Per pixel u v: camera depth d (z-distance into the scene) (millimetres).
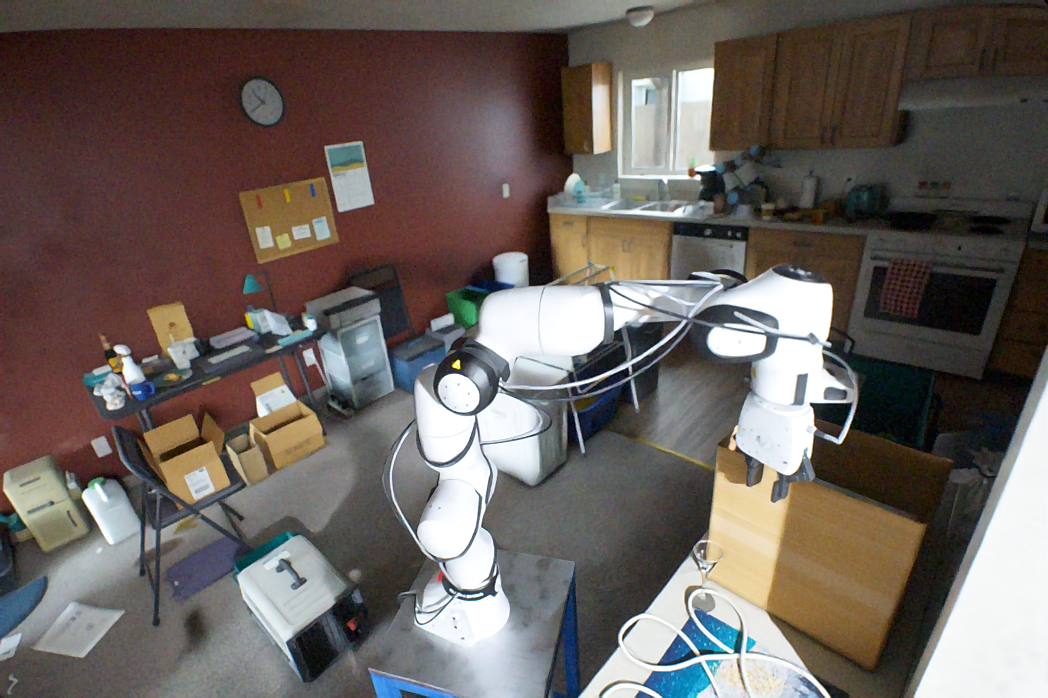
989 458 1869
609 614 2013
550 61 4795
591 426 3159
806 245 3528
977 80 2832
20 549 2692
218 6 2427
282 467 3133
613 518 2480
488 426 2808
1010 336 2958
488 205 4673
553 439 2757
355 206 3736
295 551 2098
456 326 4355
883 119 3218
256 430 3120
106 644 2108
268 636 1912
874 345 3452
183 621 2181
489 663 1070
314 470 3085
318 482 2975
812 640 904
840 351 3719
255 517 2750
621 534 2382
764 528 900
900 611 933
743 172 4237
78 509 2716
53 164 2508
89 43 2492
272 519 2723
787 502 848
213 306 3210
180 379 2669
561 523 2487
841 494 774
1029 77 2673
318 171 3485
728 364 3725
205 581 2354
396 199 3975
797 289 644
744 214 3828
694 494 2566
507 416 2643
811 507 819
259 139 3169
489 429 2813
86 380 2724
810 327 655
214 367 2748
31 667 2031
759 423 763
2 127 2340
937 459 822
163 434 2321
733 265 3983
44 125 2448
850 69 3244
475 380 780
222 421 3418
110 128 2635
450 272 4542
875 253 3249
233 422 3474
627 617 1993
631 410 3317
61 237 2598
